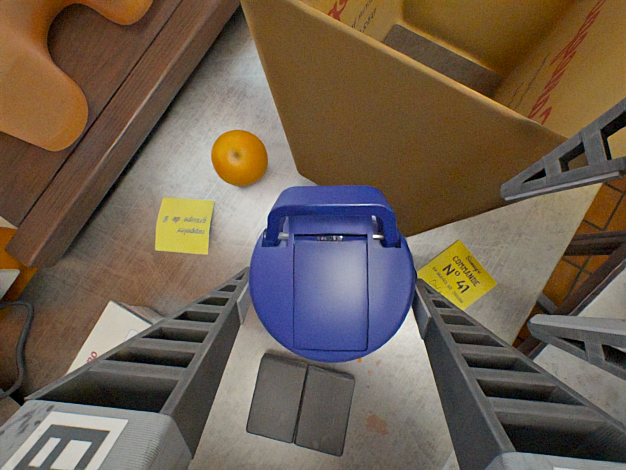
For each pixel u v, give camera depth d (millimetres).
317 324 94
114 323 294
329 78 136
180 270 350
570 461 51
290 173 357
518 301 320
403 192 212
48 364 347
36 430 54
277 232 95
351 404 318
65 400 64
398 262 96
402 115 129
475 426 62
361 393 319
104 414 57
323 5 190
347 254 95
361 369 322
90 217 367
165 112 379
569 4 256
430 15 338
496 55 335
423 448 308
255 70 378
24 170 324
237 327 97
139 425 55
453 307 95
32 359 349
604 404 463
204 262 350
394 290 95
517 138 102
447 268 328
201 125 373
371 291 94
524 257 325
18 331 355
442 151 136
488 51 337
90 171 318
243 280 106
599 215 1144
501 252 328
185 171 366
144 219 362
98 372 67
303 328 94
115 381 68
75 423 55
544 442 65
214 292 98
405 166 173
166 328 82
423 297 100
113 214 366
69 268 360
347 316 93
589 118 126
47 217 315
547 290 1122
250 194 357
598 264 1121
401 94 117
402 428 312
